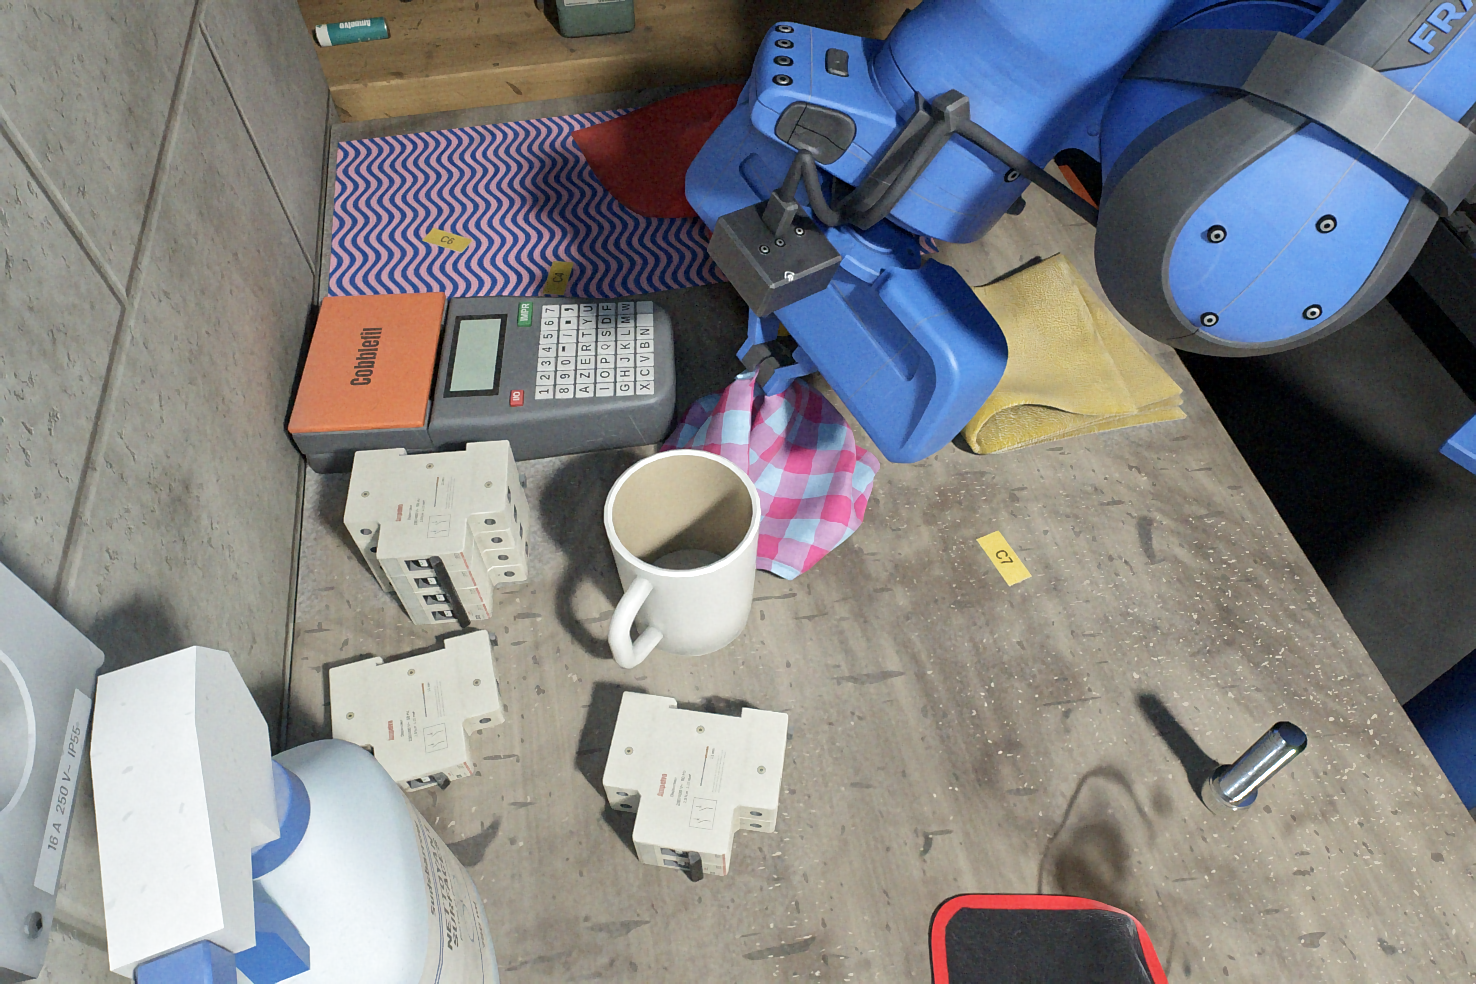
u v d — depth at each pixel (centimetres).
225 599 48.9
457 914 40.1
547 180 81.2
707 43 93.7
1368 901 48.1
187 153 53.5
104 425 40.1
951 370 44.7
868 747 52.7
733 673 55.3
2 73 37.0
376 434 60.4
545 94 94.0
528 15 96.7
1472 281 161.3
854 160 41.8
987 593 58.3
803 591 58.4
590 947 46.9
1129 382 66.4
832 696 54.5
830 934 47.2
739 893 48.3
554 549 60.1
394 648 56.2
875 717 53.7
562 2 92.8
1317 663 55.6
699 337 70.8
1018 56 37.5
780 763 48.5
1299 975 46.2
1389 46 28.3
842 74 41.6
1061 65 37.3
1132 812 50.7
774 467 61.8
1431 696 90.3
